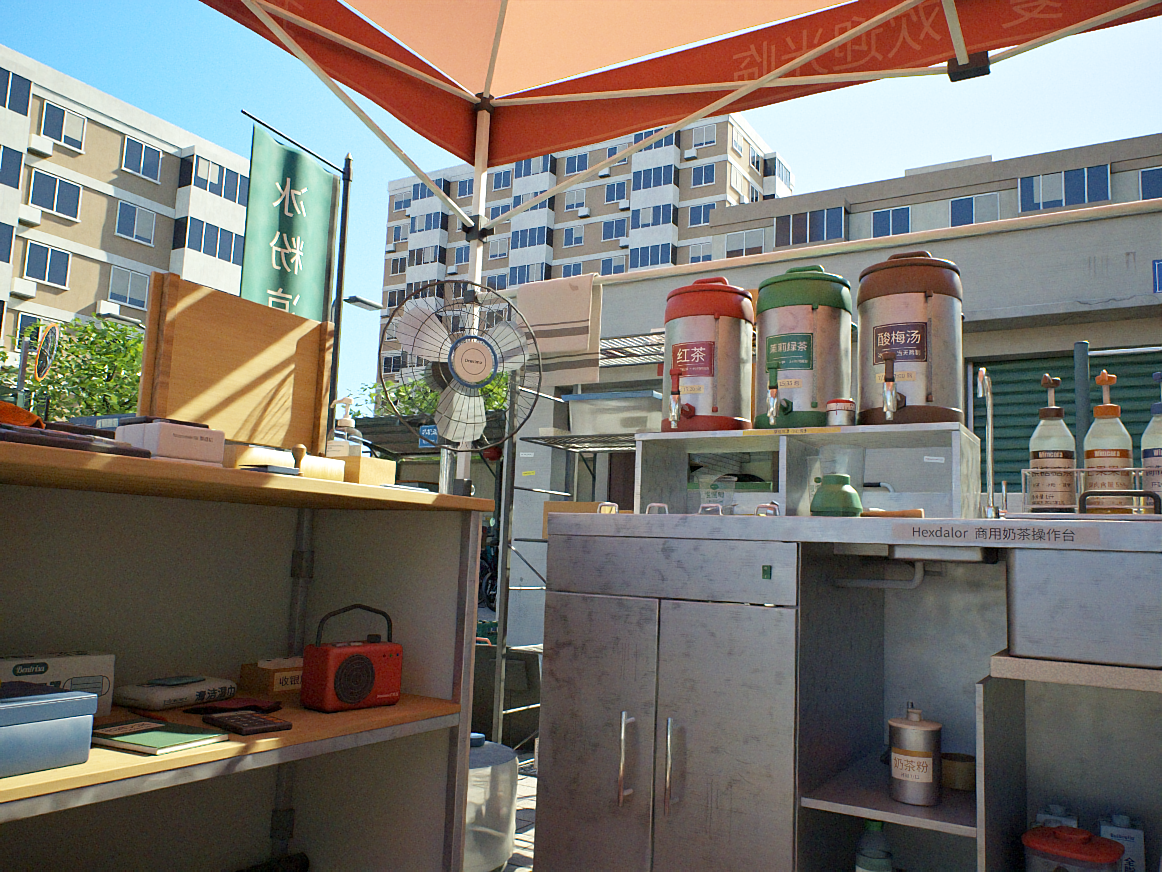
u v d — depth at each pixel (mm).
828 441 2080
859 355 2030
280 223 2709
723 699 1637
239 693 1798
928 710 2045
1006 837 1638
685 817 1646
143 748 1272
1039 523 1412
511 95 2950
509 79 2895
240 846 1930
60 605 1623
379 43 2599
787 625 1594
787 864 1543
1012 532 1429
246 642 1957
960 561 1497
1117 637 1350
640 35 2621
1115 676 1346
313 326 2084
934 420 1899
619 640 1759
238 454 1500
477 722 3658
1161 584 1331
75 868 1633
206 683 1682
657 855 1664
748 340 2225
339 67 2458
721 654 1650
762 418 2092
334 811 1949
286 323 2018
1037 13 2142
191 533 1851
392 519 1968
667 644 1706
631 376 7408
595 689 1772
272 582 2020
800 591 1608
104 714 1520
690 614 1690
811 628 1655
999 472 6073
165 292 1753
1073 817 1744
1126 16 2051
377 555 1977
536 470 7772
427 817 1821
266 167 2650
